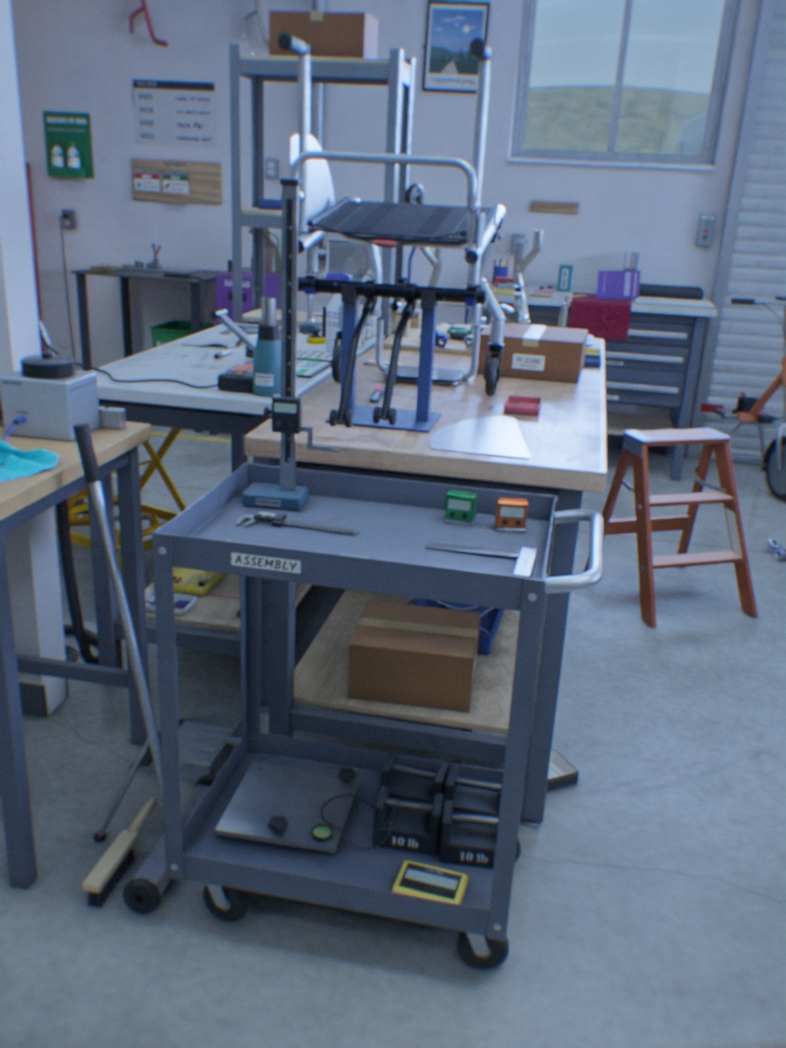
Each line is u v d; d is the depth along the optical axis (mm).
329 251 5499
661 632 3291
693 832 2268
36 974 1782
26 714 2609
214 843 1937
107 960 1820
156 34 5395
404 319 2064
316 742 2203
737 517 3464
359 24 3185
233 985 1777
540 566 1687
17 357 2278
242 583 2078
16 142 2183
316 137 5327
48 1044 1643
